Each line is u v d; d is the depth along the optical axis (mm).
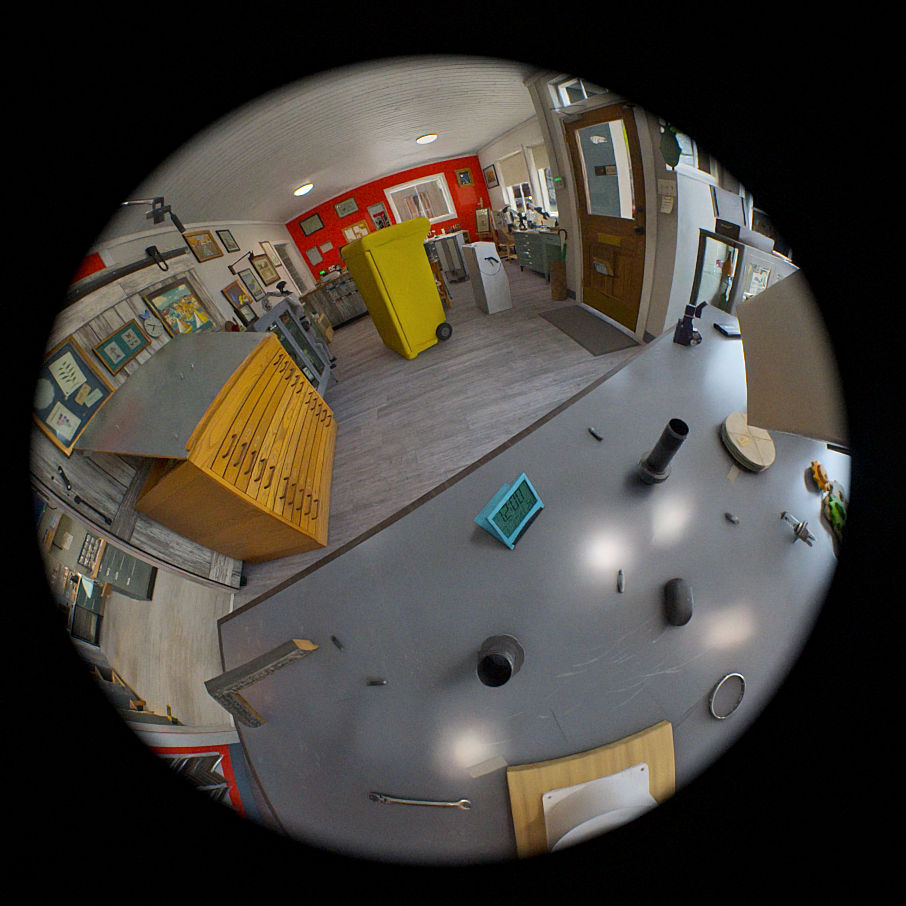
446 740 199
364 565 385
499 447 447
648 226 963
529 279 3208
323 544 1417
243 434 1012
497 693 226
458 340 2470
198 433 738
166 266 1010
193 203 892
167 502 812
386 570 370
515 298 2825
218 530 1075
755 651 106
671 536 262
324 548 1441
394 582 355
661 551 258
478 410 1752
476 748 184
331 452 1916
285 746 203
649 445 351
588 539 308
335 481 1761
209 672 1019
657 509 291
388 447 1799
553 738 168
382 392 2274
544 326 2215
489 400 1782
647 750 102
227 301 1974
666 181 555
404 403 2060
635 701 161
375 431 1956
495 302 2577
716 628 163
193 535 1074
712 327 463
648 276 1269
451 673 256
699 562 224
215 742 520
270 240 2979
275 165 1194
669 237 874
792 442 207
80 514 435
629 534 289
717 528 233
